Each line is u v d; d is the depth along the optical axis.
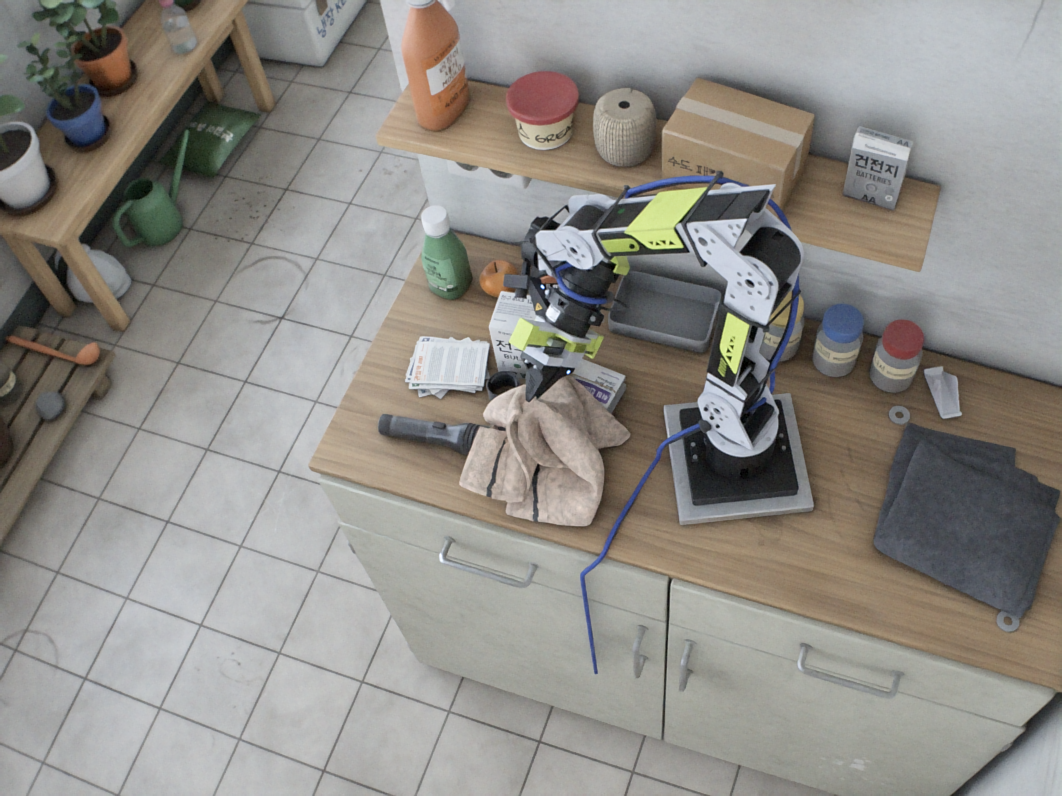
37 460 2.387
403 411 1.504
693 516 1.407
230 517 2.390
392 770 2.131
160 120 2.531
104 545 2.362
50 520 2.392
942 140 1.211
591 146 1.297
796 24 1.137
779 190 1.192
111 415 2.519
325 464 1.467
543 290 1.337
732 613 1.407
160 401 2.534
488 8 1.249
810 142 1.281
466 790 2.112
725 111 1.204
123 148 2.380
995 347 1.495
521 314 1.434
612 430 1.457
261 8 2.894
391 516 1.498
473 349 1.529
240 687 2.210
